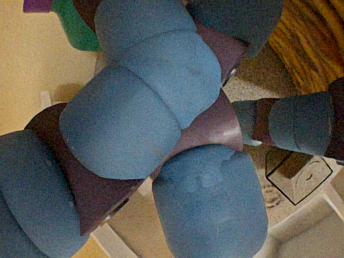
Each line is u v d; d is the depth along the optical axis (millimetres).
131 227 106
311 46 54
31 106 232
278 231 429
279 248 377
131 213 120
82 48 149
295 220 368
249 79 196
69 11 94
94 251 329
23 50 146
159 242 103
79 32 122
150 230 112
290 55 100
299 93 137
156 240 104
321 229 216
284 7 53
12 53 126
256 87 192
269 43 142
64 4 83
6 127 182
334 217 182
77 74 301
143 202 139
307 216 323
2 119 165
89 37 136
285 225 404
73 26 114
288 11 52
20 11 85
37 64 194
